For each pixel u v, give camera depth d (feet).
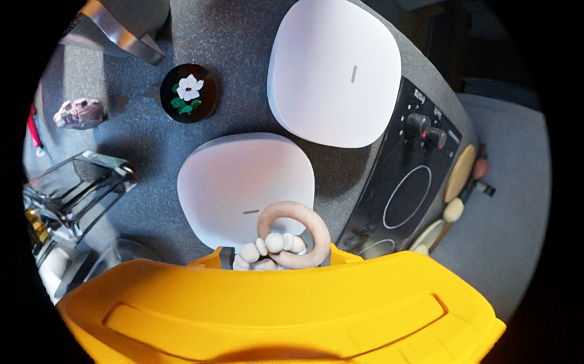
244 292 0.192
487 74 4.553
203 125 0.401
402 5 2.388
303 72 0.294
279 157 0.371
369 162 0.622
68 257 0.379
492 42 3.532
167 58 0.291
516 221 0.808
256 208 0.407
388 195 0.735
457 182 1.018
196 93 0.328
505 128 1.000
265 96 0.413
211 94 0.341
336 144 0.400
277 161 0.373
